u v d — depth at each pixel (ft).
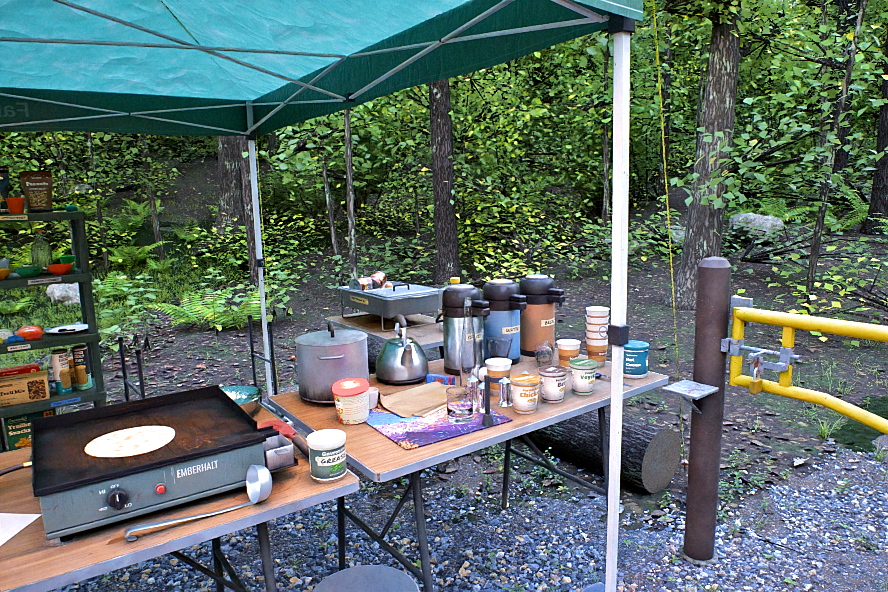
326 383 6.262
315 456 4.581
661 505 8.759
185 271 32.676
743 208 34.284
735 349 6.789
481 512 8.806
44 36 9.452
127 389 11.604
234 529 4.078
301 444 5.130
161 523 3.920
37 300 25.738
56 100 10.843
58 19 9.247
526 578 7.215
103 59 10.388
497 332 7.697
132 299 18.373
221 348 19.340
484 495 9.303
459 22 7.081
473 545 7.971
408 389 6.894
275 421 5.800
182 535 3.893
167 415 5.031
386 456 5.087
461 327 7.277
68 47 9.838
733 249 24.897
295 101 10.571
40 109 10.714
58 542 3.799
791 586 6.824
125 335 21.605
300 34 8.965
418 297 9.908
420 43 7.357
